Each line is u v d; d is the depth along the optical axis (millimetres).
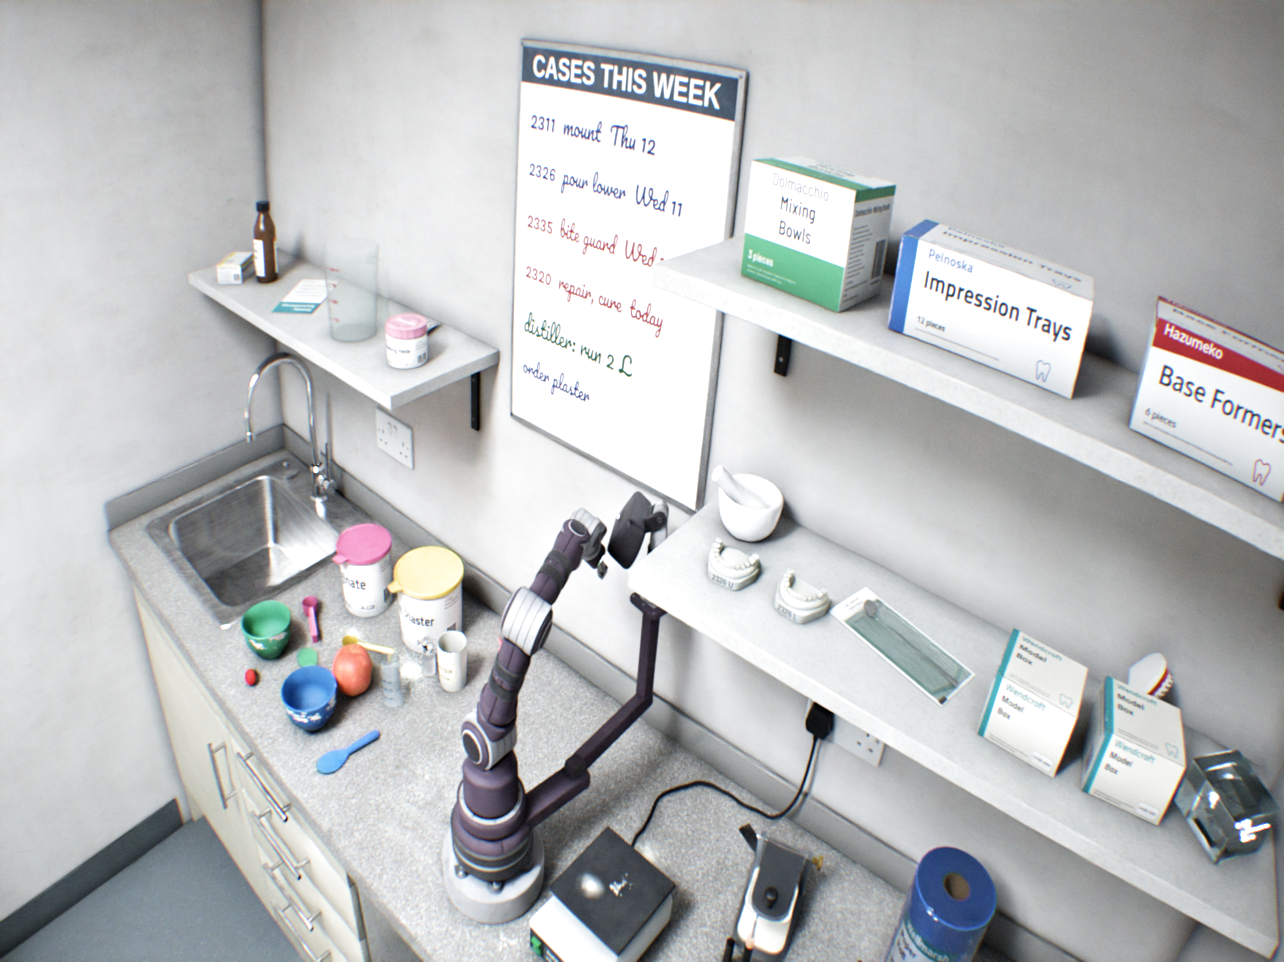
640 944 1072
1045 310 696
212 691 1430
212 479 2000
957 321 752
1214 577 809
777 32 988
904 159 933
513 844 1102
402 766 1341
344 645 1555
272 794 1478
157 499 1862
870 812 1239
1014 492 957
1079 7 748
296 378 2057
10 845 1643
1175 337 616
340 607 1662
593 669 1560
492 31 1293
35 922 1734
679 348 1220
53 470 1592
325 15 1576
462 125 1399
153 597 1590
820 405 1107
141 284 1683
